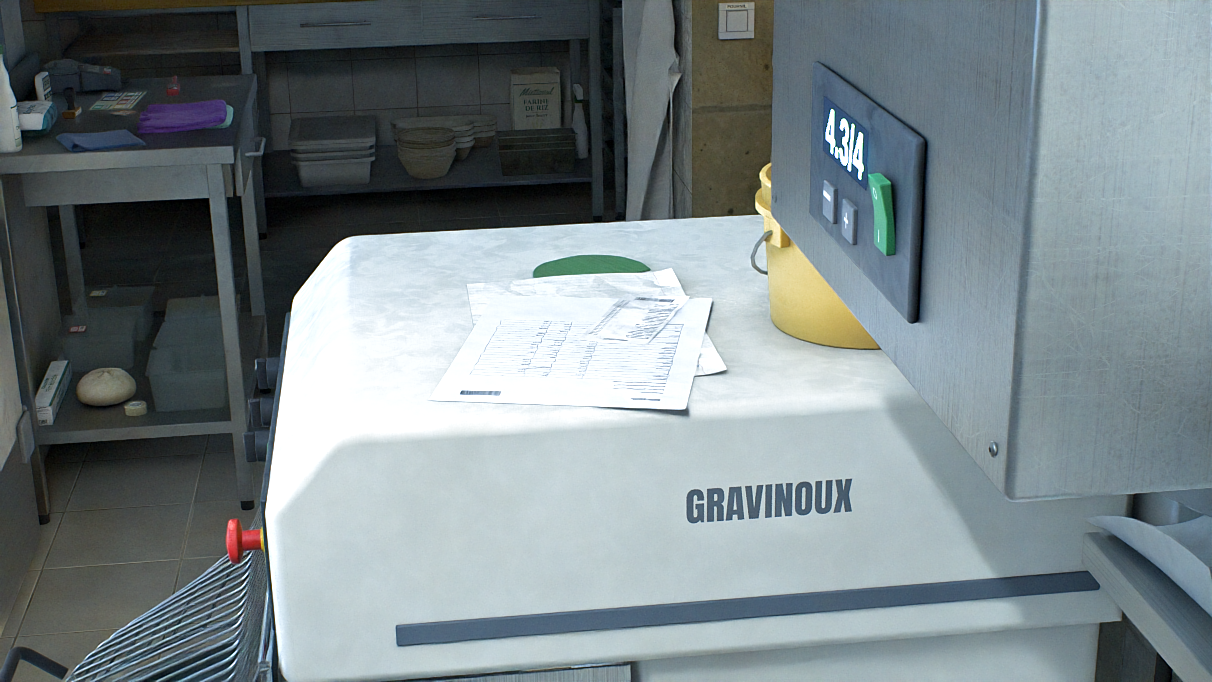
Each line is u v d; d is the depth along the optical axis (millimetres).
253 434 1682
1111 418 782
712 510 1453
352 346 1574
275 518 1408
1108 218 748
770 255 1577
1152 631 1281
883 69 943
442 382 1481
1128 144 738
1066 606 1531
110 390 4061
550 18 6061
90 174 3931
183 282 5753
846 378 1475
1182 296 766
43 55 6627
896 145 907
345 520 1414
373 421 1403
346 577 1431
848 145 1000
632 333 1585
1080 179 740
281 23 5947
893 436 1452
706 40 3880
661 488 1441
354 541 1421
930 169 871
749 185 4012
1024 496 790
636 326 1604
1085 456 786
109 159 3725
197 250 6104
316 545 1418
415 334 1601
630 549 1456
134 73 6694
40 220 4494
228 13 6664
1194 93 734
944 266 858
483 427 1405
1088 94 728
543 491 1428
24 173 3911
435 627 1455
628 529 1450
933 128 862
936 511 1482
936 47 850
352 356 1549
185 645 3471
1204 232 756
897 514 1478
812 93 1080
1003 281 775
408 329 1614
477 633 1462
